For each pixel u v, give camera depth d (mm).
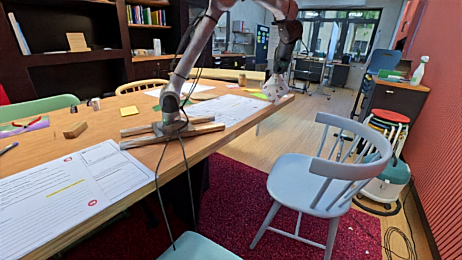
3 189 336
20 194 329
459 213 683
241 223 1117
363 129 783
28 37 1418
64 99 948
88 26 1787
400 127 1272
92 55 1613
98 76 2093
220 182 1466
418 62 1781
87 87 2026
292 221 1128
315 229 1067
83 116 762
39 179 375
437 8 1579
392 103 1540
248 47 6308
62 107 947
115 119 734
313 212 666
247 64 5832
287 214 1181
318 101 3911
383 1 4360
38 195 332
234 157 1829
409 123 1506
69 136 563
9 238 244
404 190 1375
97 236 957
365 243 956
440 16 1469
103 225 993
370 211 1169
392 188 1093
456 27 1147
